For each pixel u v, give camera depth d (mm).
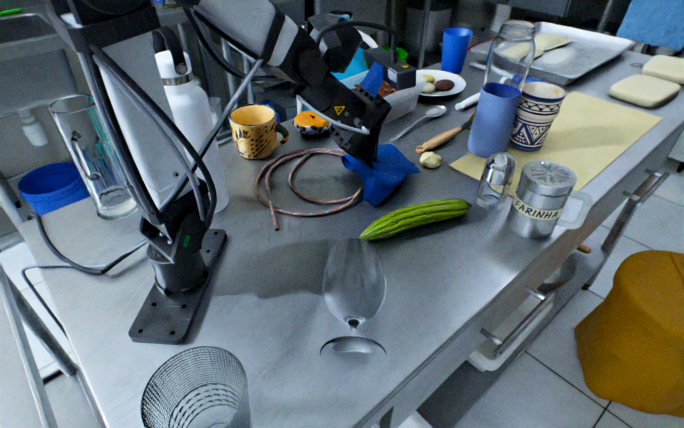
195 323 521
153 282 575
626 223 1437
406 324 515
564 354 1458
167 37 521
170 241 518
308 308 536
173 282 530
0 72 1481
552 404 1323
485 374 1169
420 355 482
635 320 1148
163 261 510
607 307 1285
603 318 1299
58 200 1860
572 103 983
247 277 579
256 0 446
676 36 1925
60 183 2066
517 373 1406
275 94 2697
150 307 528
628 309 1164
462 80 1063
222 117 464
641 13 1982
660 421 1278
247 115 829
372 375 464
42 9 1806
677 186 2210
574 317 1577
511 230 645
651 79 1032
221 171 666
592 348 1350
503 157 634
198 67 2496
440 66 1190
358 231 649
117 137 374
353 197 700
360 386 454
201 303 545
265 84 2867
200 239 508
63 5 354
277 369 471
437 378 596
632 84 1010
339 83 603
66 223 676
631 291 1165
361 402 440
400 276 576
